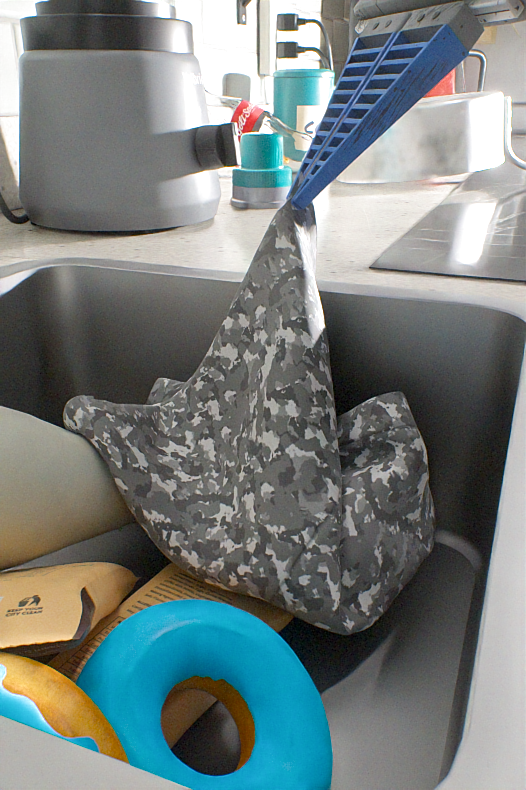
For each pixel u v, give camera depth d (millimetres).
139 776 111
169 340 435
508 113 806
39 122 511
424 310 366
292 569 302
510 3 290
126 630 254
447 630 344
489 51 1601
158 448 366
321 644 335
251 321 359
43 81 500
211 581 321
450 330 365
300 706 257
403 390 388
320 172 344
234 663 261
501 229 545
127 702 233
